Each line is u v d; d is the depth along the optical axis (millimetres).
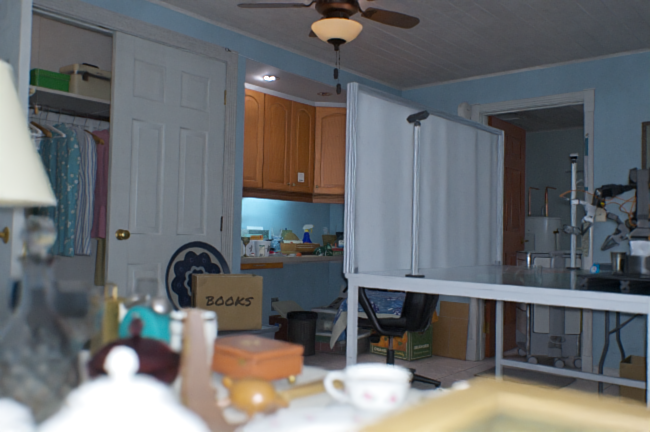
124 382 454
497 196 3899
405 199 3127
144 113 3379
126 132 3292
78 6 3073
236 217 3892
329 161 5202
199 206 3670
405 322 3548
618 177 4187
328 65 4606
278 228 5315
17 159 846
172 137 3521
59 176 3426
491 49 4192
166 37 3478
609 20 3586
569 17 3553
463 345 4827
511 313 5290
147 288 3390
